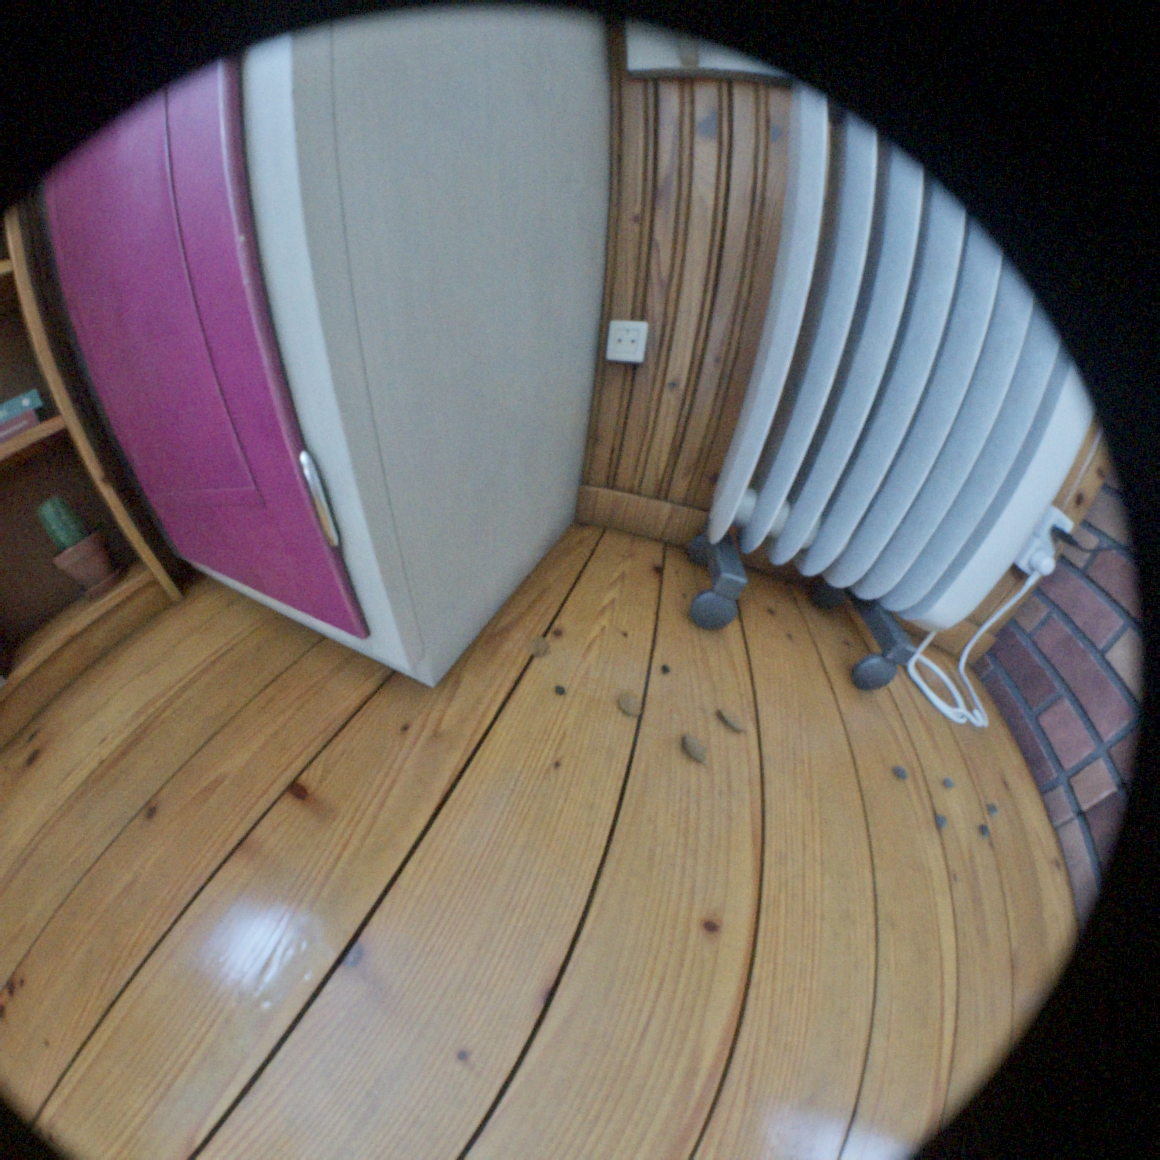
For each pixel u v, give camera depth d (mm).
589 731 230
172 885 140
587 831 177
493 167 74
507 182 87
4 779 159
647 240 205
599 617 331
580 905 147
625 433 406
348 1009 108
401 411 126
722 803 180
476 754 221
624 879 155
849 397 137
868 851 131
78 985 70
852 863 129
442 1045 98
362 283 77
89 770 191
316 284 65
